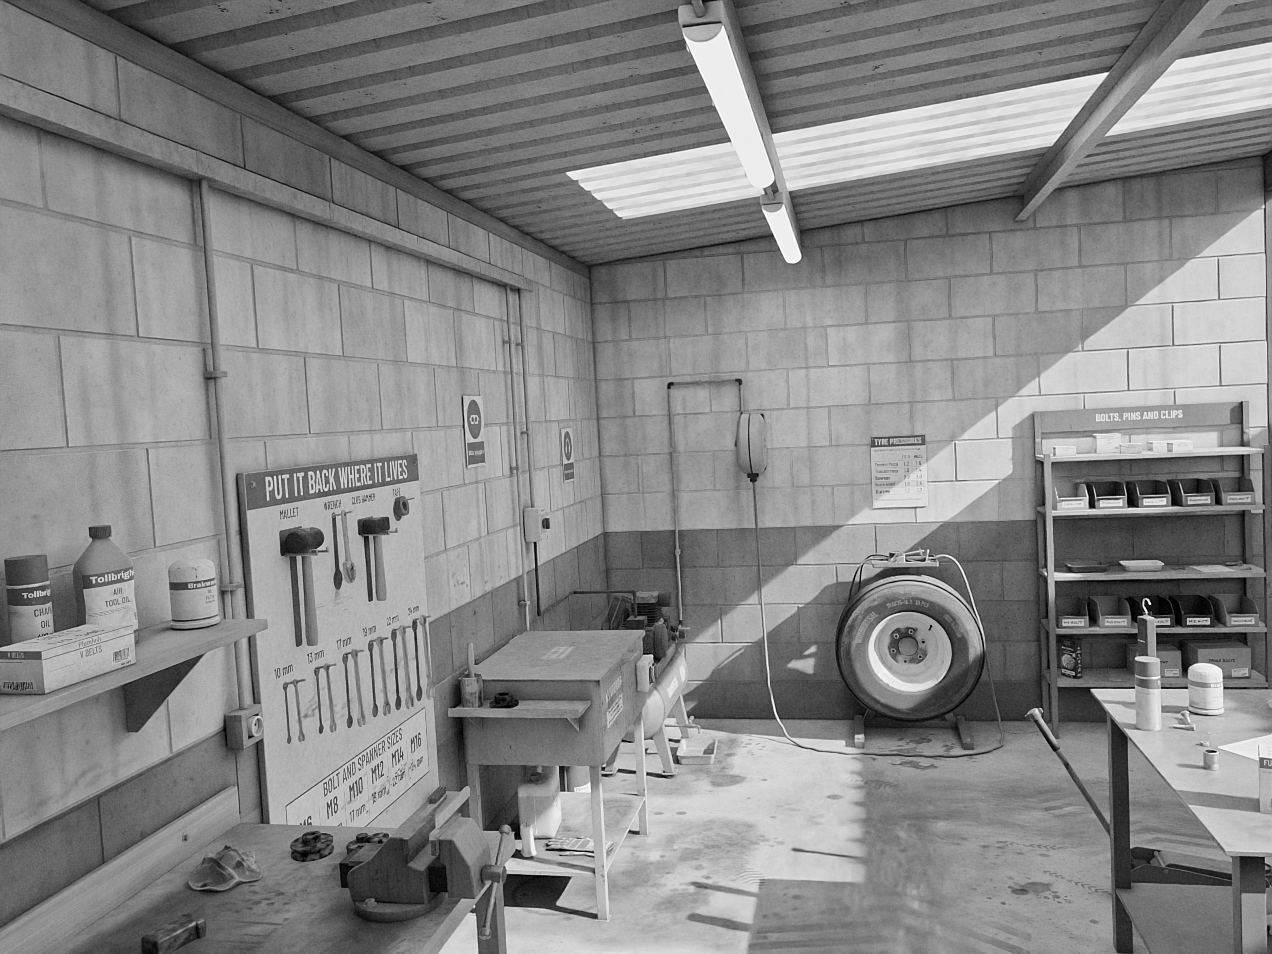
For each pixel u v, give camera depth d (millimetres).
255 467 2580
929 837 4251
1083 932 3440
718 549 5978
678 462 5990
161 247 2258
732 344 5881
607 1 2394
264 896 2027
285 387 2731
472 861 1899
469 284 4096
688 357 5937
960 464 5676
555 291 5315
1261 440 5366
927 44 3010
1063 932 3447
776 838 4314
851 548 5825
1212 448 5350
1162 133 4550
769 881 3931
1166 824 4256
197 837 2263
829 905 3718
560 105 3091
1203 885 3281
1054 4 2780
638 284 5966
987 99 3618
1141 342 5450
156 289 2235
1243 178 5300
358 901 1937
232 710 2445
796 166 4286
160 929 1846
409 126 3136
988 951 3353
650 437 6013
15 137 1870
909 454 5720
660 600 5423
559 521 5208
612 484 6077
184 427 2311
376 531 3043
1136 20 2993
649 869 4089
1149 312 5433
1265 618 5159
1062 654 5478
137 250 2181
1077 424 5525
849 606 5434
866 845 4205
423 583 3493
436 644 3637
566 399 5426
